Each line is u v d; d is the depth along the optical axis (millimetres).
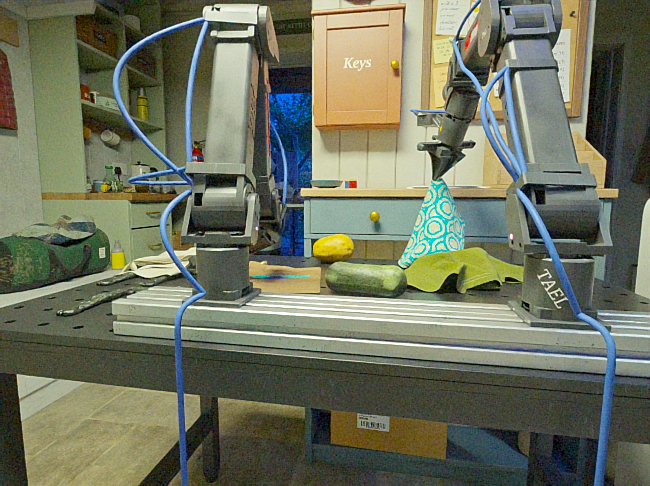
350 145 1211
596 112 2782
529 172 354
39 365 443
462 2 1094
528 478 946
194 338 402
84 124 2274
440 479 1114
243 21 466
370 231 1048
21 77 1943
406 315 380
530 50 427
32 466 1155
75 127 1993
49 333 425
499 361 345
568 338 331
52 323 459
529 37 435
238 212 412
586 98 1081
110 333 426
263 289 612
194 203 414
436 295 605
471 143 834
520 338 339
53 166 2043
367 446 1135
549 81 408
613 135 2565
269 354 373
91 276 1760
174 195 2382
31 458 1192
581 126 1092
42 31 1960
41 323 458
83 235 1698
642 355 328
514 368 343
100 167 2500
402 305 409
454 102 739
